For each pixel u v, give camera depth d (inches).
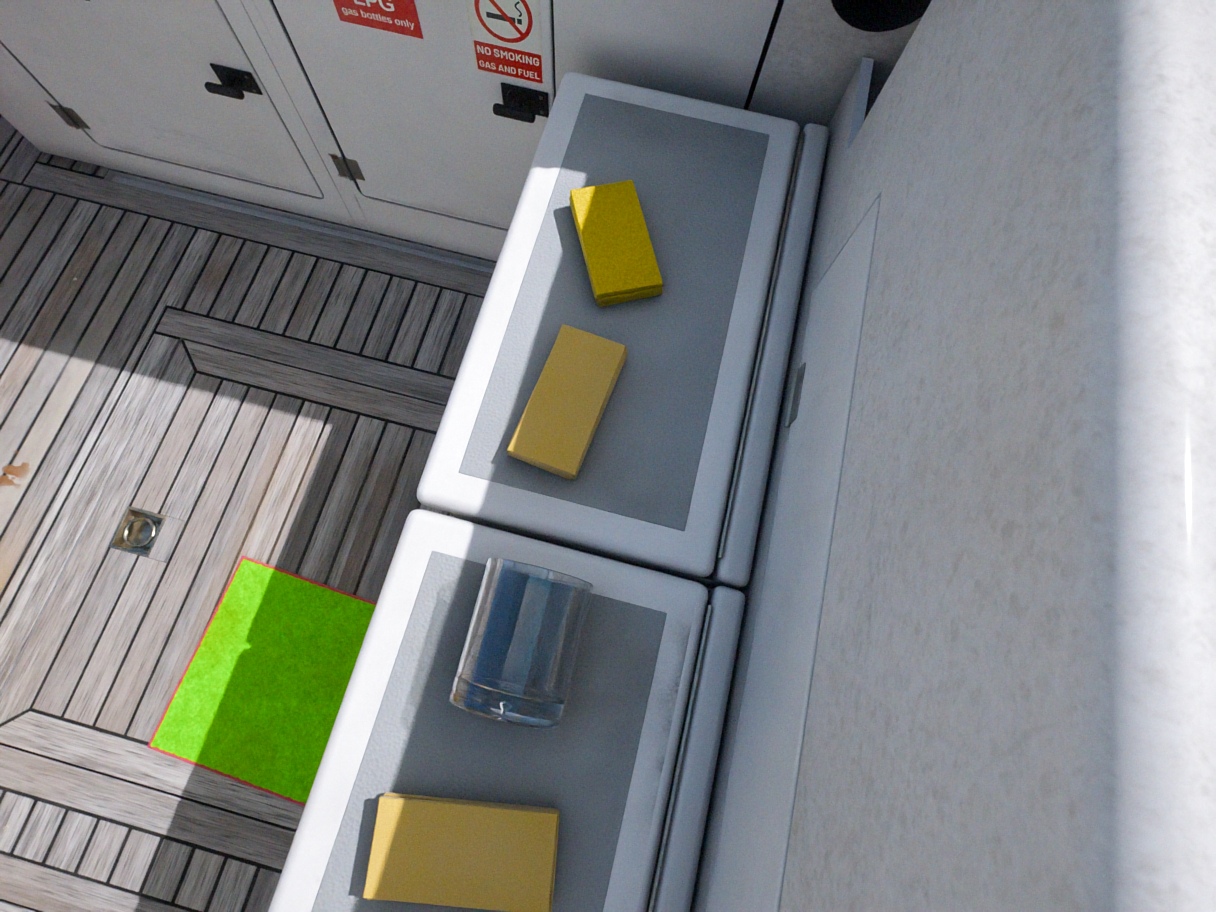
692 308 24.47
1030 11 12.07
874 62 25.59
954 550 9.99
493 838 18.10
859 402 15.85
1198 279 7.82
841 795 11.61
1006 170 11.43
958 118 14.20
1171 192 8.24
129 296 45.14
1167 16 9.18
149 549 39.87
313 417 42.77
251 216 47.39
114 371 43.40
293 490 41.23
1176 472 7.09
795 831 13.18
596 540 21.77
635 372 23.60
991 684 8.33
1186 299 7.73
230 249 46.49
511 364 23.57
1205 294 7.75
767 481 23.20
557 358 22.69
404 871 17.81
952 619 9.57
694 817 19.25
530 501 22.06
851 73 26.27
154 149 44.52
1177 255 7.94
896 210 16.75
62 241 46.35
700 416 23.14
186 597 39.12
